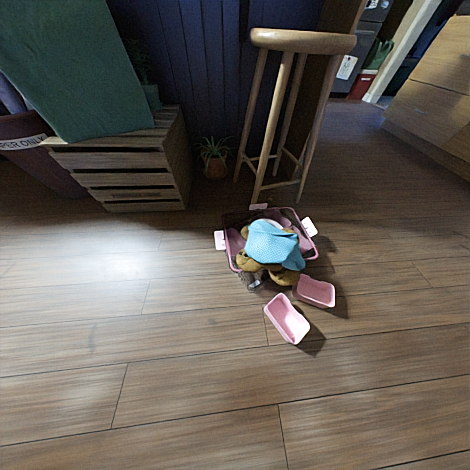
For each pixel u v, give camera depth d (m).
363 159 1.248
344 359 0.467
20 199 0.808
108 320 0.500
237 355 0.461
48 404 0.386
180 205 0.766
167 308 0.529
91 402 0.392
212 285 0.583
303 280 0.596
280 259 0.427
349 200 0.925
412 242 0.752
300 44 0.360
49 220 0.733
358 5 0.471
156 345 0.467
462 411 0.412
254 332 0.498
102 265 0.611
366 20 1.795
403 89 1.433
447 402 0.421
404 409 0.409
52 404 0.387
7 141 0.557
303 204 0.884
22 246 0.645
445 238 0.778
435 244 0.751
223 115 0.914
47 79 0.397
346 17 0.517
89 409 0.385
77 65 0.403
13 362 0.430
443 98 1.179
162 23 0.628
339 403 0.410
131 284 0.572
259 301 0.556
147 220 0.761
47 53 0.371
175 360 0.448
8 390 0.398
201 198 0.876
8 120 0.521
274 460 0.351
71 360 0.438
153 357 0.450
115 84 0.462
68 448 0.348
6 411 0.377
